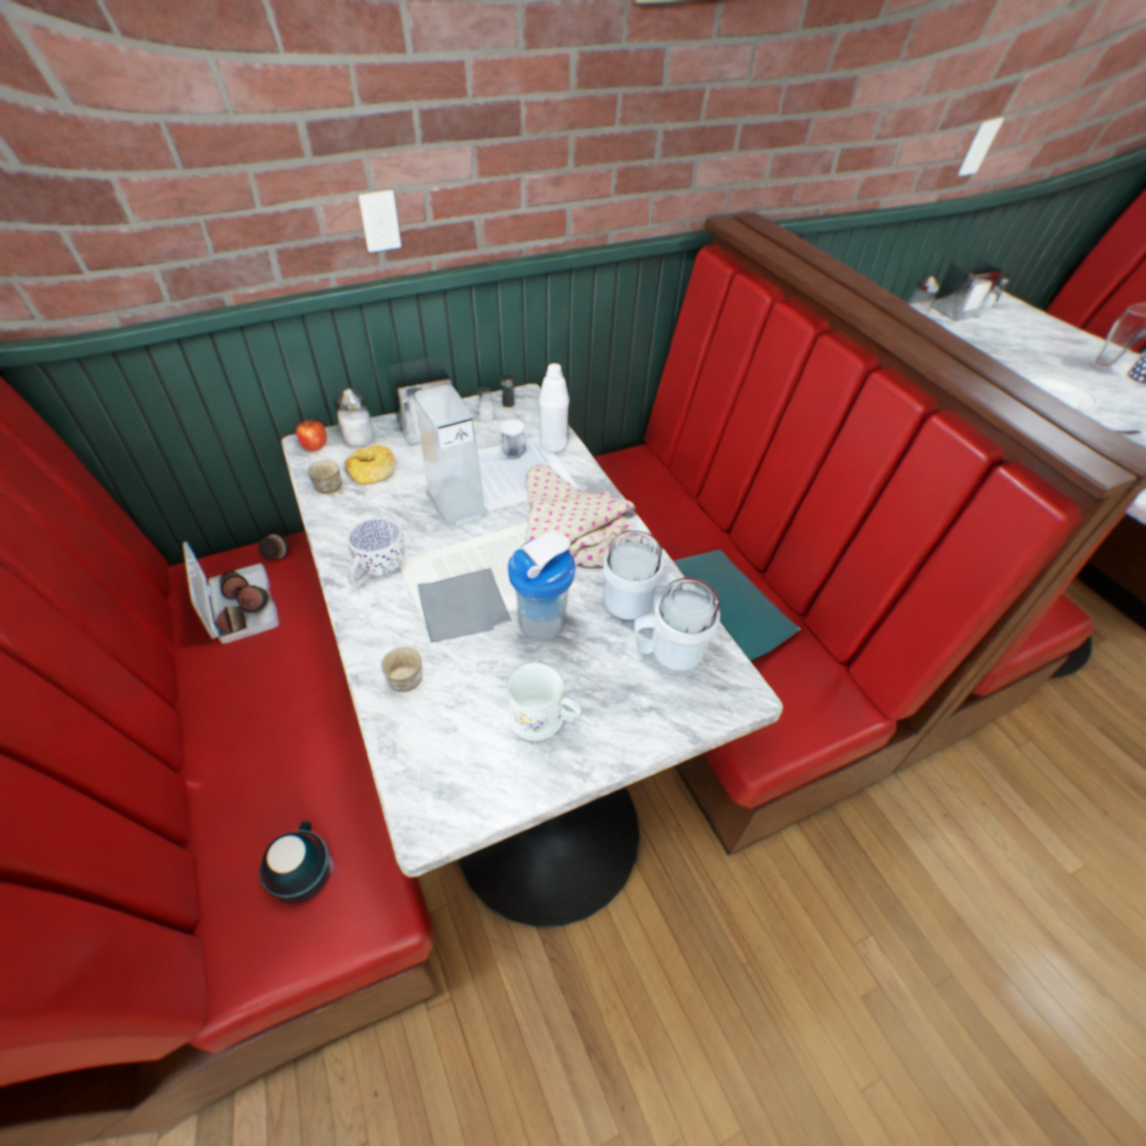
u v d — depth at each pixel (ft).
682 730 3.496
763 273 5.105
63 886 2.824
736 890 5.317
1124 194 7.508
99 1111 3.244
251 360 4.776
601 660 3.783
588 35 4.237
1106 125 6.771
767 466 5.225
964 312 6.743
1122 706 6.573
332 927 3.674
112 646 4.004
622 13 4.240
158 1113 3.683
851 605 4.727
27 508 3.709
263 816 4.088
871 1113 4.359
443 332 5.246
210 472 5.240
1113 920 5.233
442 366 4.943
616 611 3.911
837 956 4.993
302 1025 3.768
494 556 4.321
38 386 4.288
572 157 4.761
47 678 3.291
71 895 2.868
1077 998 4.874
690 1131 4.257
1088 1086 4.589
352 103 3.974
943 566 4.019
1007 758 6.156
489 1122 4.260
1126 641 7.145
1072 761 6.144
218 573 5.432
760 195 5.597
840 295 4.496
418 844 3.062
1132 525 6.971
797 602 5.205
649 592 3.791
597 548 4.228
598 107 4.576
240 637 4.981
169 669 4.622
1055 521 3.388
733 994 4.810
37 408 4.373
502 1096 4.356
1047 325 6.833
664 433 6.401
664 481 6.395
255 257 4.350
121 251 4.005
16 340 4.115
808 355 4.733
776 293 4.954
